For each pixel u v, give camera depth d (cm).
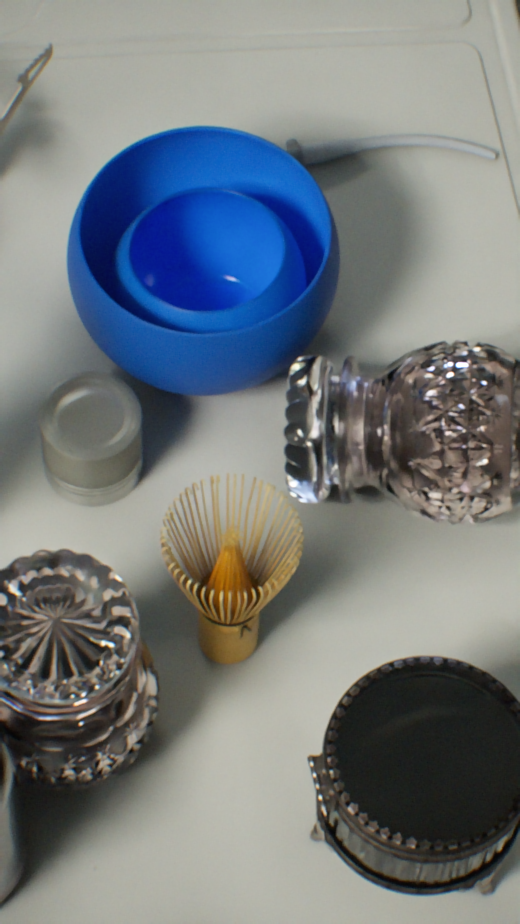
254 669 116.8
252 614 111.5
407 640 118.2
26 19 135.5
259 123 132.8
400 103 134.2
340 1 137.5
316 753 114.9
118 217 125.1
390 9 137.4
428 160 132.4
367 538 120.7
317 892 111.5
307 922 110.7
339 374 125.3
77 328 125.5
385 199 130.9
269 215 121.1
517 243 130.1
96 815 112.6
